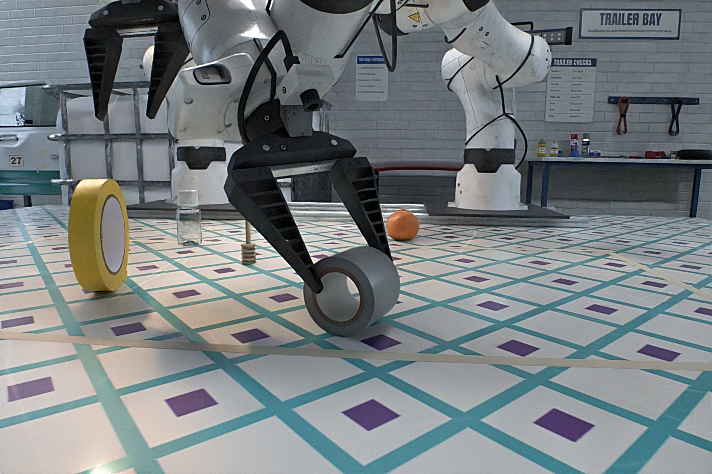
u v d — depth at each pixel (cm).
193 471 19.6
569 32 215.6
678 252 70.4
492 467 20.1
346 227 93.9
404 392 26.8
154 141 205.3
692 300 45.2
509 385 27.7
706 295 46.8
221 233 84.6
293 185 206.5
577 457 20.8
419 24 79.1
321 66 36.5
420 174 436.0
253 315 40.0
